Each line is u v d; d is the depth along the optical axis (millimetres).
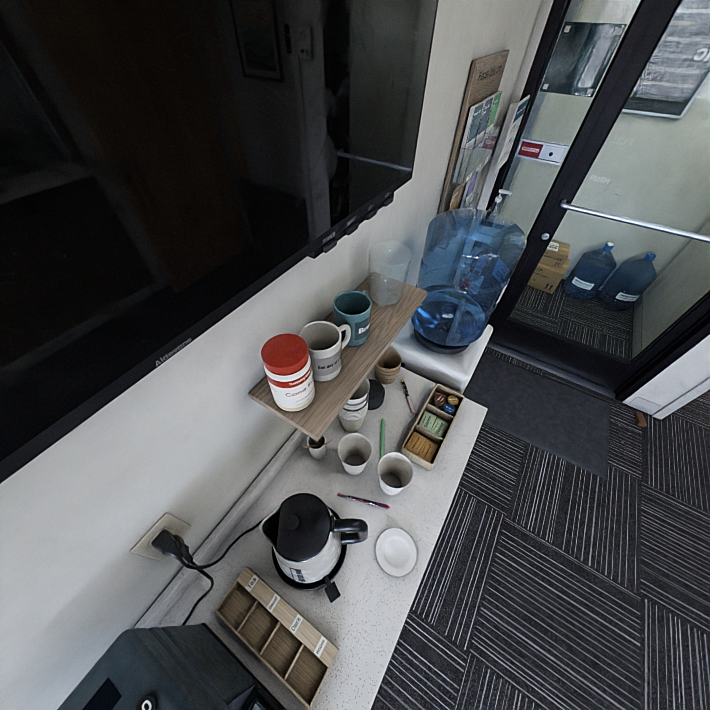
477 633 1316
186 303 253
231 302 295
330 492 835
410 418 986
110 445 397
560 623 1341
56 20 136
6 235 150
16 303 164
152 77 173
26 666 430
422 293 821
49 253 167
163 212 208
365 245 781
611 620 1350
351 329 647
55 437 210
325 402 595
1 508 319
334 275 710
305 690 592
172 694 379
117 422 392
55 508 369
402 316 760
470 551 1511
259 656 604
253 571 713
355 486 846
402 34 346
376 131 382
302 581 660
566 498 1680
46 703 494
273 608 652
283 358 491
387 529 779
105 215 181
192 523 637
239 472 717
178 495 559
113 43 154
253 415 664
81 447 365
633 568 1475
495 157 1462
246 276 297
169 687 384
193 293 255
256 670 612
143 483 474
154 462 475
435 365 1069
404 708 1173
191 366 458
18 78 134
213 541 706
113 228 187
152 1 160
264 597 664
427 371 1110
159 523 540
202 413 522
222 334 484
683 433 1946
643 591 1418
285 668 611
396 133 425
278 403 569
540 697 1197
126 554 508
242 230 270
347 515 799
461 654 1273
